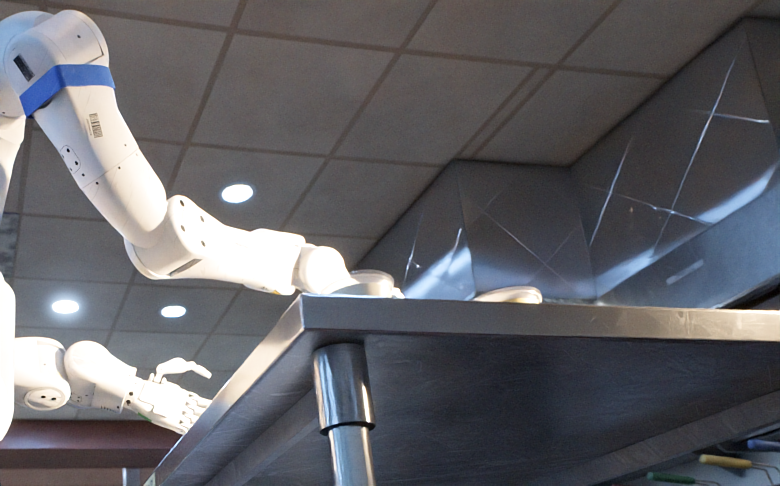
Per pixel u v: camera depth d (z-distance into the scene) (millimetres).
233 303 4909
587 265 3713
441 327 843
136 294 4709
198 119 3326
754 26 3076
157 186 1151
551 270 3662
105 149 1106
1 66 1122
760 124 2994
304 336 818
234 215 4003
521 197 3741
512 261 3624
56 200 3780
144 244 1181
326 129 3444
